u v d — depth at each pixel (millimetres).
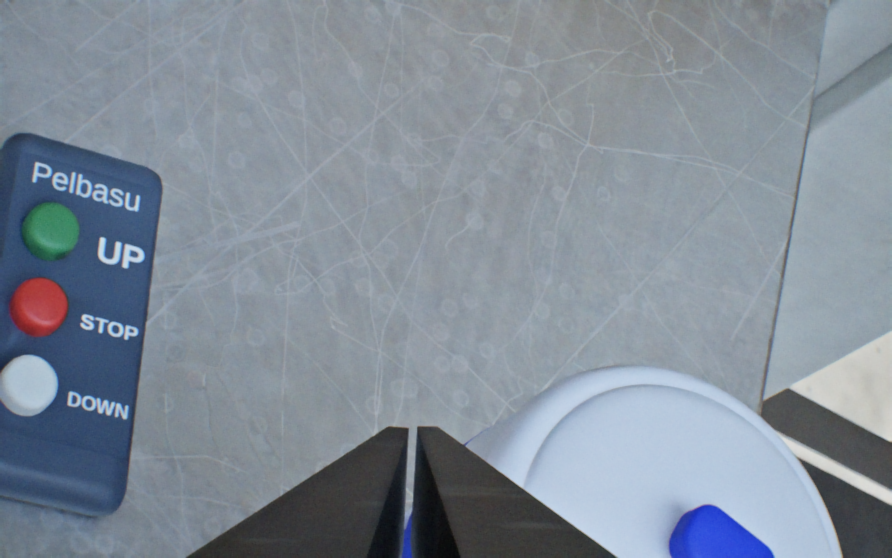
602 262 568
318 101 540
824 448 1637
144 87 515
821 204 1209
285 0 547
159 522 472
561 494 375
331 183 532
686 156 599
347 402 510
